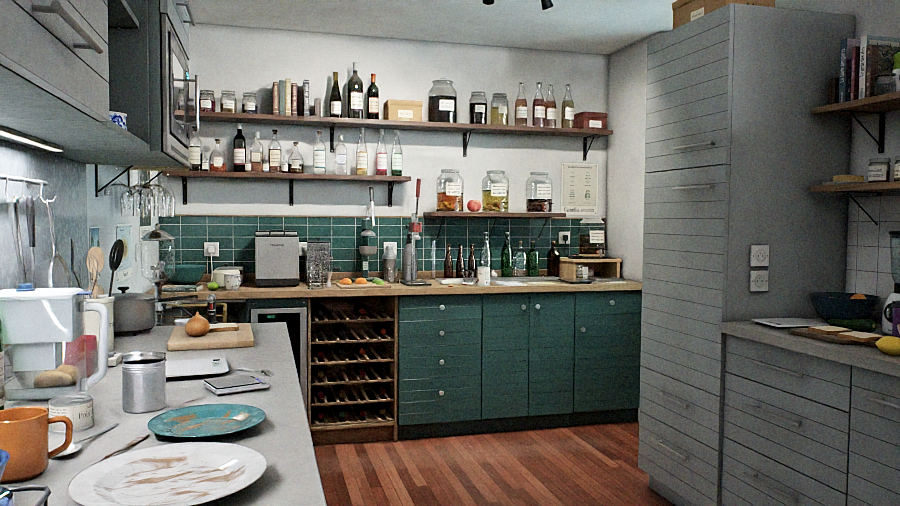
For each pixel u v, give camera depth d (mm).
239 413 1352
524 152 4677
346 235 4379
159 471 1061
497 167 4631
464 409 4051
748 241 2717
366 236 4265
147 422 1331
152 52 1891
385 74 4400
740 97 2674
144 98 1874
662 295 3103
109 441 1217
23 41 838
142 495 970
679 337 2978
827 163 2798
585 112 4570
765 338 2443
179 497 964
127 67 1859
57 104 1106
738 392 2637
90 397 1316
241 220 4205
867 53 2532
